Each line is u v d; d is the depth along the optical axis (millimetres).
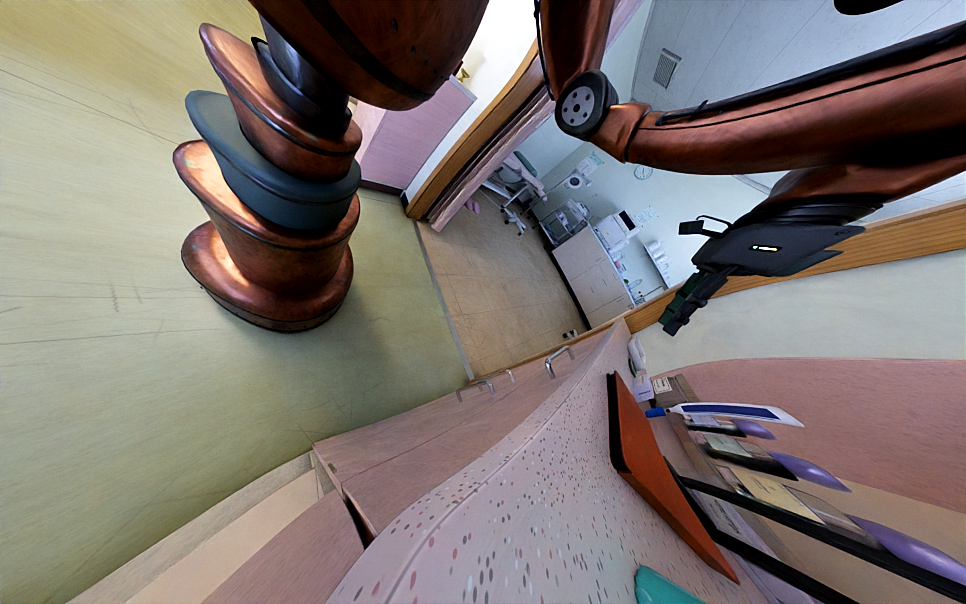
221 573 252
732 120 227
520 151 2958
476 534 71
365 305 987
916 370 368
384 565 59
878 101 198
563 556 92
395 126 1015
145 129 709
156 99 779
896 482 387
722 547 257
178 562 245
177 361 491
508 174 3373
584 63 289
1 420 412
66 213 540
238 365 541
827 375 394
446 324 1277
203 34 280
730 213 2026
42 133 600
